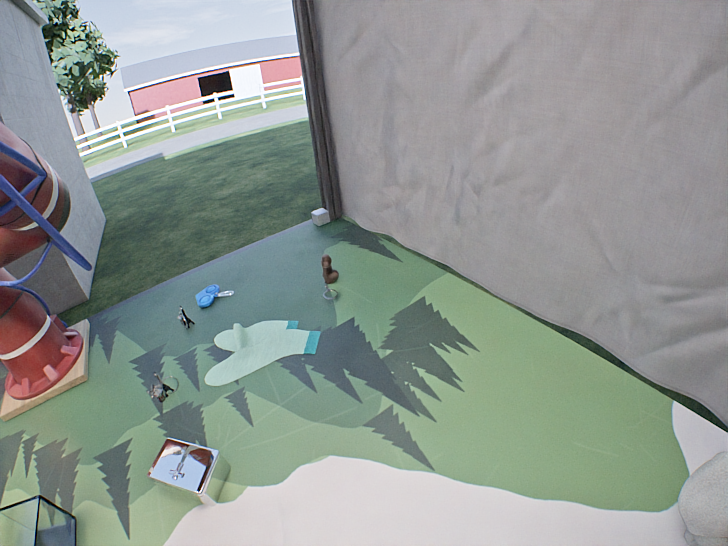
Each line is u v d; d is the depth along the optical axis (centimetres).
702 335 32.5
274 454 40.8
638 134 32.4
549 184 45.3
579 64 33.8
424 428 42.2
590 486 31.1
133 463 39.3
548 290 52.9
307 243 88.7
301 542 31.0
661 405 37.0
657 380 39.9
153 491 35.9
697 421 33.1
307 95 79.7
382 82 64.8
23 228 31.7
